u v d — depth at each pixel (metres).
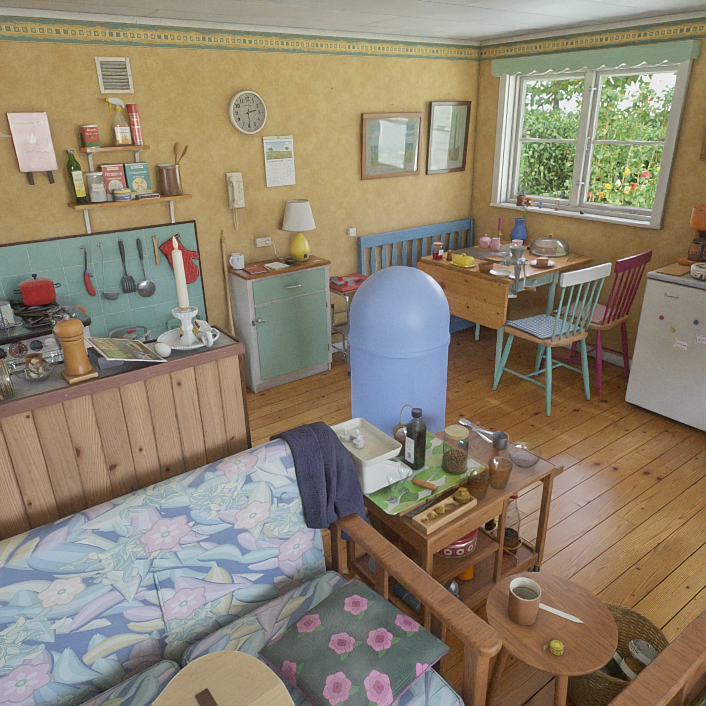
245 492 1.569
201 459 1.703
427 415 2.615
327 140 3.849
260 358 3.709
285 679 1.418
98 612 1.394
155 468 1.621
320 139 3.815
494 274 3.563
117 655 1.448
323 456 1.695
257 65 3.417
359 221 4.209
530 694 1.817
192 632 1.563
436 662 1.512
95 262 3.207
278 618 1.589
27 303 2.862
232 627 1.565
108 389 1.458
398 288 2.433
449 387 3.834
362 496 1.844
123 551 1.397
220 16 3.023
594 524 2.549
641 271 3.613
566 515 2.609
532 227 4.410
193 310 1.646
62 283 3.139
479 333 4.744
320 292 3.837
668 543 2.429
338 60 3.719
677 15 3.260
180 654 1.556
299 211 3.657
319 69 3.660
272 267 3.634
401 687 1.318
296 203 3.646
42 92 2.829
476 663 1.344
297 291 3.721
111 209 3.180
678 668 1.257
